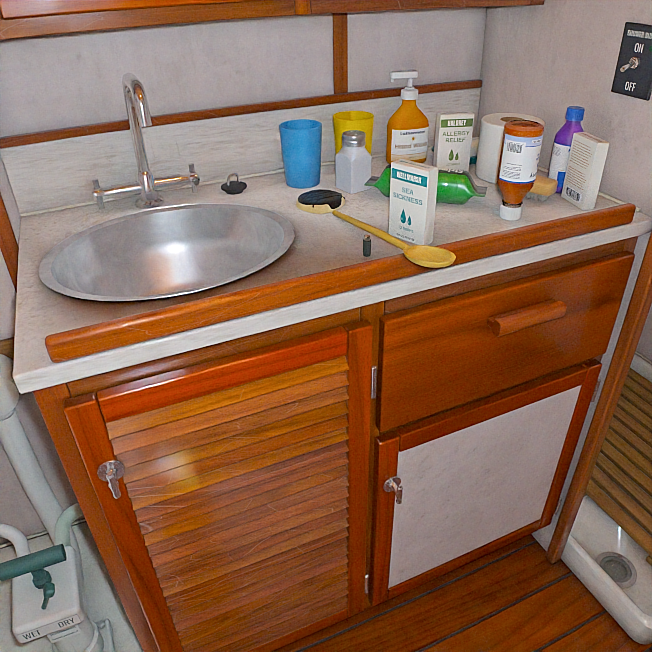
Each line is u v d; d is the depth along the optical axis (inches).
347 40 39.42
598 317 36.56
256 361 26.70
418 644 46.00
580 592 49.36
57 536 39.21
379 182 36.04
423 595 49.84
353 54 40.32
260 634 39.43
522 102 41.86
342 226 33.42
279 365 27.41
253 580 35.60
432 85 43.48
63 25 27.03
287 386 28.35
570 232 31.26
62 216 35.79
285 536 34.72
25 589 35.20
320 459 32.23
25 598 34.68
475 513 43.30
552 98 39.10
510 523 46.72
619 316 38.52
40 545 49.31
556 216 34.25
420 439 35.14
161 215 35.89
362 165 37.23
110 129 35.60
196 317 24.14
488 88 44.87
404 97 40.32
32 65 32.54
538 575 50.93
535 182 35.42
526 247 30.43
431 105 44.49
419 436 34.94
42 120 34.26
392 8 33.39
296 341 27.56
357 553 38.83
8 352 40.32
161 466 27.74
